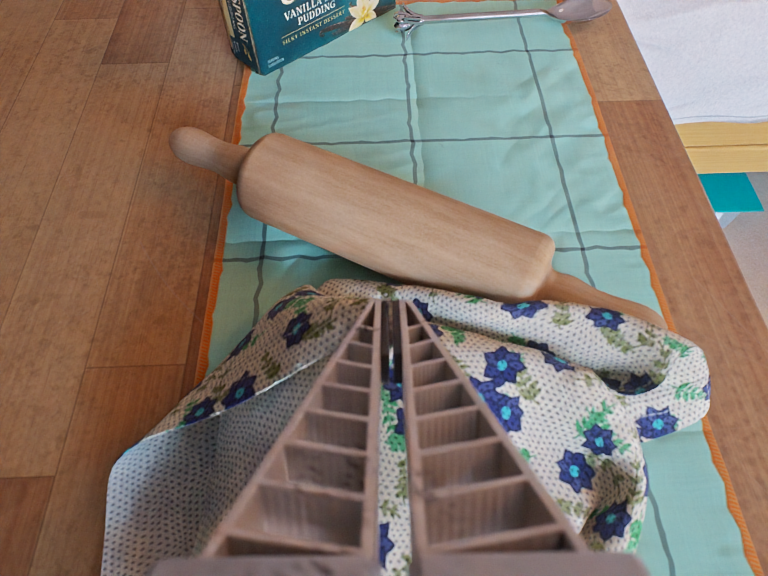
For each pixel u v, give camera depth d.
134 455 0.196
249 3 0.293
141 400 0.224
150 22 0.364
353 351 0.124
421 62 0.338
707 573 0.189
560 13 0.362
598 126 0.308
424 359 0.124
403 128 0.307
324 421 0.096
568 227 0.270
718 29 0.926
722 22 0.922
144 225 0.272
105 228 0.272
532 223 0.271
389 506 0.187
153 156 0.298
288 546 0.067
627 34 0.355
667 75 0.972
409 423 0.092
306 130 0.307
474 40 0.351
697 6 0.907
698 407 0.212
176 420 0.184
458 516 0.077
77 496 0.204
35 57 0.344
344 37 0.353
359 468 0.085
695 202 0.279
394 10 0.369
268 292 0.250
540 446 0.196
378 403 0.100
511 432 0.196
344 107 0.317
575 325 0.200
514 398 0.196
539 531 0.069
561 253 0.261
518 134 0.305
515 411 0.196
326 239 0.237
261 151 0.240
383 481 0.192
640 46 0.936
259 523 0.079
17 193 0.284
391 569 0.179
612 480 0.193
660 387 0.212
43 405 0.223
